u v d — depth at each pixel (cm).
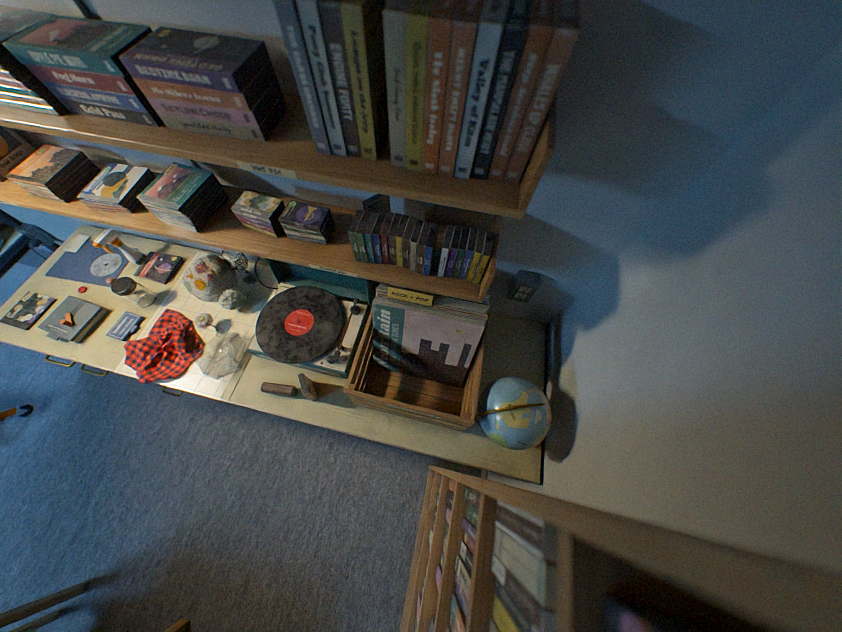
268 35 51.7
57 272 121.3
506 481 122.2
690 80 43.9
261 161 49.6
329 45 36.9
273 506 153.6
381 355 97.7
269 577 140.9
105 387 180.1
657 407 53.3
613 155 55.6
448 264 68.5
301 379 91.7
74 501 154.0
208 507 153.2
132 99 49.5
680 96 45.8
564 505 22.2
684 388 48.7
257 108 48.4
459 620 51.9
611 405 66.2
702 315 48.3
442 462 163.2
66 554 144.2
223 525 149.8
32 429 169.3
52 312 109.6
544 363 109.5
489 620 39.3
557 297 99.1
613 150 54.9
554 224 72.9
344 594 138.3
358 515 152.1
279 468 161.3
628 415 60.2
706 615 19.6
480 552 42.5
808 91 39.8
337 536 148.1
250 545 146.3
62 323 104.3
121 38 46.8
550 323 112.3
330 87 41.0
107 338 109.0
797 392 33.9
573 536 21.4
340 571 142.1
